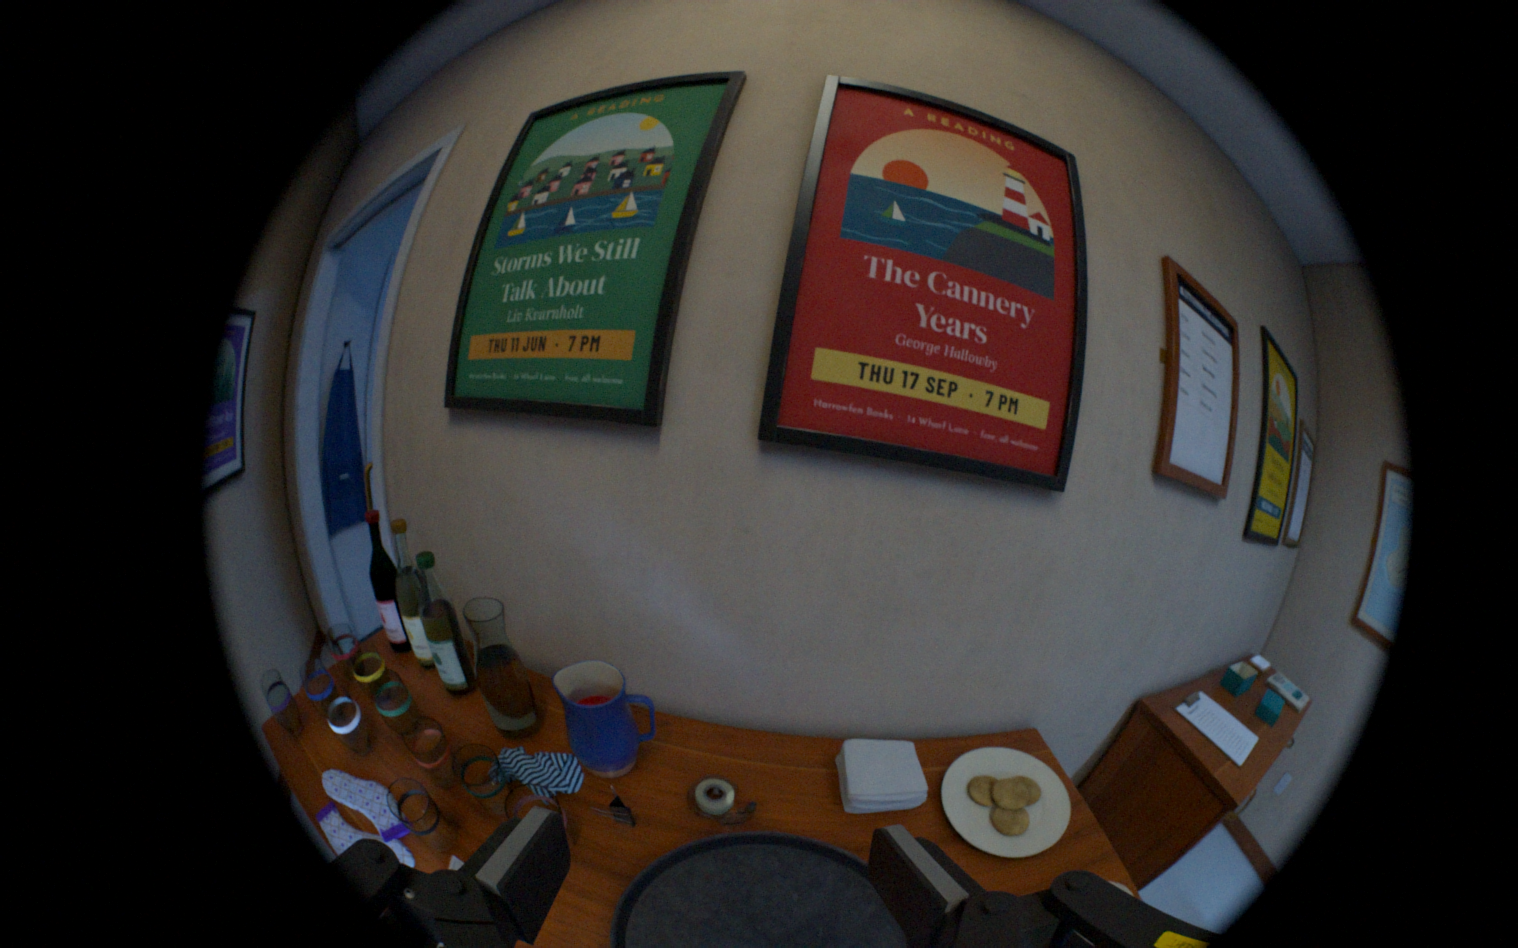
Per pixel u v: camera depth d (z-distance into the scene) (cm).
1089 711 61.9
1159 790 40.2
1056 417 47.0
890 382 46.0
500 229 38.6
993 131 36.5
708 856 30.8
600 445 48.2
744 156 39.5
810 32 31.5
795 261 41.6
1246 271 37.7
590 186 38.4
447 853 13.2
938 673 56.8
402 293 39.5
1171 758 42.2
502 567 52.3
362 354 78.1
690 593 53.0
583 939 12.8
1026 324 44.2
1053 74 30.7
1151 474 50.0
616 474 49.1
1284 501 51.4
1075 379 44.6
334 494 71.8
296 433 41.6
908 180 39.6
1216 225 35.9
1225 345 42.7
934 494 50.2
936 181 39.6
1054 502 50.7
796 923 22.5
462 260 40.0
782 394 46.3
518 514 50.2
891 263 42.6
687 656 55.4
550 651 55.8
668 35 29.9
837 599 53.3
